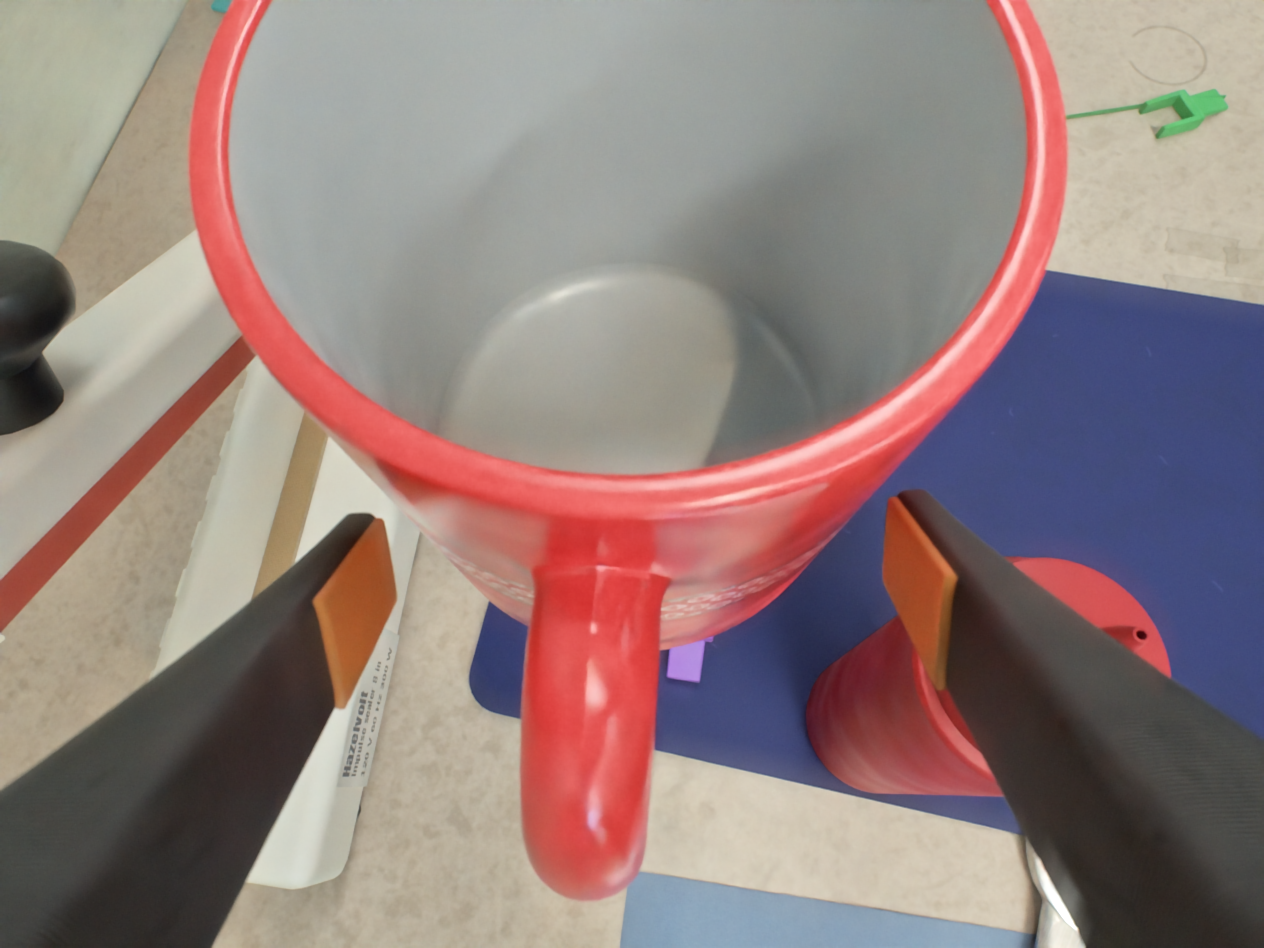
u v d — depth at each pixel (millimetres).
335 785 311
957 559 80
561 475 67
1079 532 373
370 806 349
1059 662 63
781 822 341
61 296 179
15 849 50
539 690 75
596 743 74
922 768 225
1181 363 399
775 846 338
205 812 60
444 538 93
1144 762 53
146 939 53
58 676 372
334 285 105
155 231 452
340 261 108
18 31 407
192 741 60
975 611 74
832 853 337
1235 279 419
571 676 74
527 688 77
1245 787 50
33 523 187
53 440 191
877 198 116
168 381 229
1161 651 184
